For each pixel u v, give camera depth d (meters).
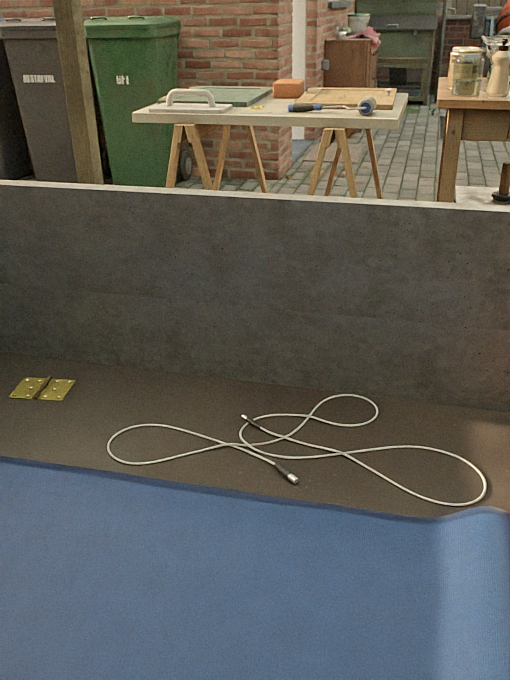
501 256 0.974
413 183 4.441
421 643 0.689
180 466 0.975
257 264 1.079
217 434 1.045
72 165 4.314
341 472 0.957
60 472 0.953
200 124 2.447
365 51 5.770
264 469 0.965
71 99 3.266
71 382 1.190
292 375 1.160
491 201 2.374
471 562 0.757
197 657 0.684
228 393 1.152
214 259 1.094
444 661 0.662
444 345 1.062
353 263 1.037
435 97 7.695
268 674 0.665
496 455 0.986
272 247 1.058
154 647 0.695
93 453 1.006
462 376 1.080
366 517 0.861
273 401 1.127
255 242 1.062
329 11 5.921
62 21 3.099
